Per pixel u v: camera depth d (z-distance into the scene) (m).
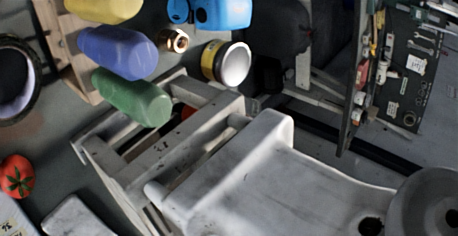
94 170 0.412
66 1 0.183
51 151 0.340
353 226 0.203
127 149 0.431
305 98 2.095
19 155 0.285
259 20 1.664
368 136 2.195
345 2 2.928
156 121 0.191
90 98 0.247
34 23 0.261
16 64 0.261
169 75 0.446
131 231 0.524
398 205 0.153
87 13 0.154
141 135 0.455
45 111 0.316
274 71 1.930
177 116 0.500
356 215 0.210
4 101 0.262
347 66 3.056
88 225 0.413
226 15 0.355
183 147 0.327
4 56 0.244
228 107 0.366
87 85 0.240
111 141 0.398
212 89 0.412
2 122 0.228
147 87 0.190
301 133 2.339
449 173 0.159
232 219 0.236
